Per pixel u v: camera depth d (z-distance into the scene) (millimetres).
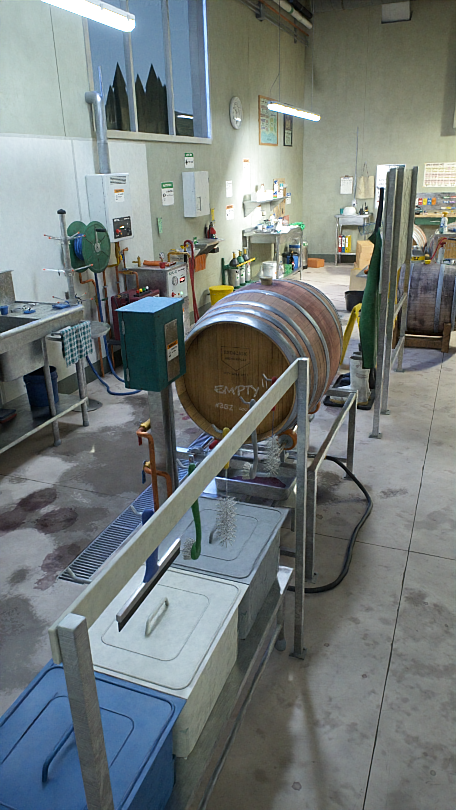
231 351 2561
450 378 5179
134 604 1099
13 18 4044
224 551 1910
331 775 1838
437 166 10343
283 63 9458
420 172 10476
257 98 8545
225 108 7524
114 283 5567
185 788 1443
